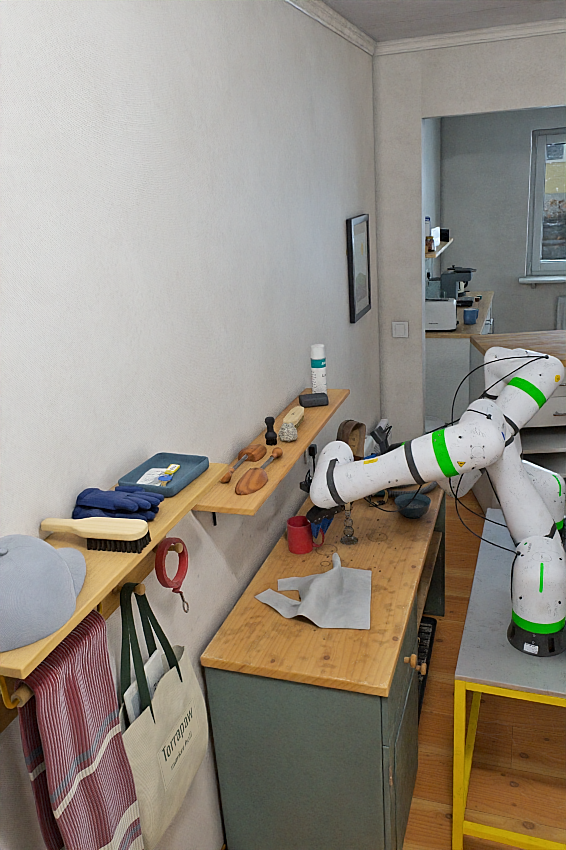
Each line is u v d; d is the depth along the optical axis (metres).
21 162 1.116
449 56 3.318
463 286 5.610
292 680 1.715
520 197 5.965
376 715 1.682
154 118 1.498
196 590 1.798
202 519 1.813
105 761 1.159
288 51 2.277
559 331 4.049
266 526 2.277
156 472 1.441
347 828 1.836
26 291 1.140
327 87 2.716
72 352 1.263
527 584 1.805
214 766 1.959
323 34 2.635
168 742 1.451
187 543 1.737
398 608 1.925
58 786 1.036
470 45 3.275
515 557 1.908
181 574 1.567
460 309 5.115
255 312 2.102
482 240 6.175
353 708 1.697
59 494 1.245
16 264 1.115
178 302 1.637
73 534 1.217
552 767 2.295
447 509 4.067
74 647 1.066
